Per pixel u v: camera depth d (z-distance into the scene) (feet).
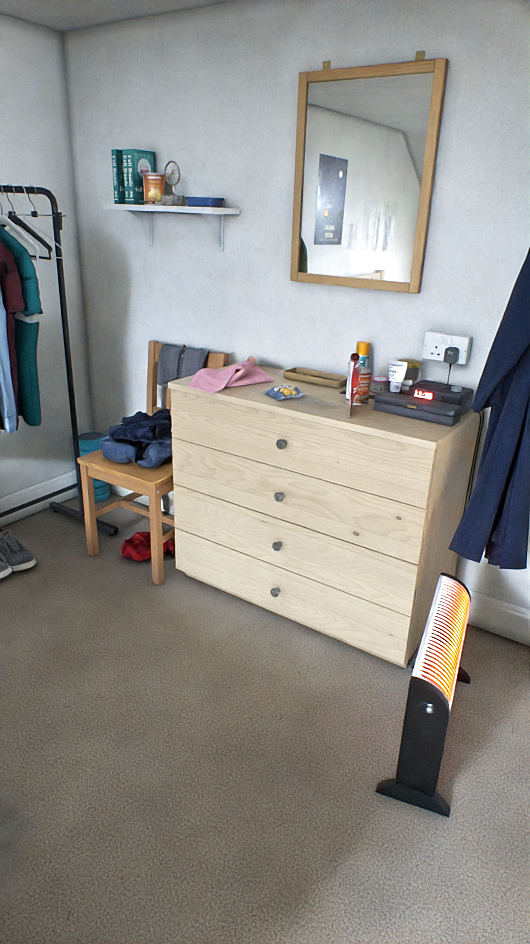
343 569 6.777
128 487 8.041
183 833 5.003
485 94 5.941
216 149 7.748
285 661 6.953
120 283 9.344
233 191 7.791
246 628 7.478
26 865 4.720
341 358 7.643
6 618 7.506
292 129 7.119
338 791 5.414
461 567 7.577
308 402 6.786
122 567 8.647
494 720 6.239
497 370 5.791
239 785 5.437
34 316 7.433
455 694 6.560
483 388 5.919
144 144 8.338
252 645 7.190
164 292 8.914
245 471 7.148
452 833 5.080
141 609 7.762
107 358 9.995
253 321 8.206
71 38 8.492
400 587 6.432
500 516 6.168
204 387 7.088
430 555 6.511
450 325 6.779
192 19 7.406
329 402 6.813
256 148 7.441
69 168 9.143
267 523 7.197
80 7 7.458
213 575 7.980
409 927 4.399
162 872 4.705
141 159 8.093
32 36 8.227
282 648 7.158
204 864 4.773
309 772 5.587
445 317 6.784
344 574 6.790
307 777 5.537
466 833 5.084
